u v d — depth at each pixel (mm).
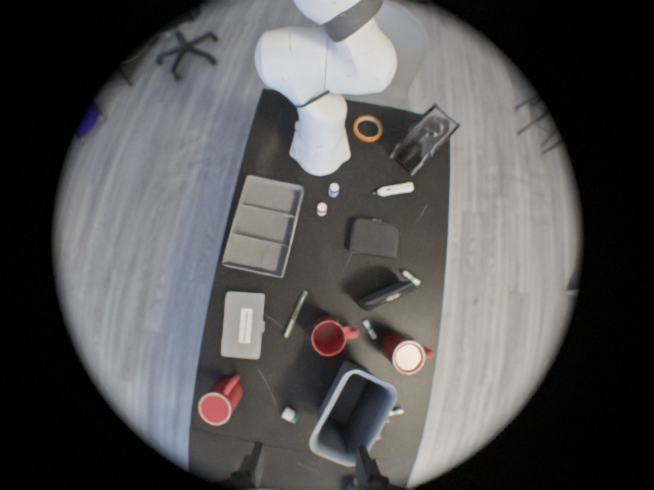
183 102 1582
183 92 1599
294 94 413
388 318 640
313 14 265
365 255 669
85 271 1354
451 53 1732
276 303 641
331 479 557
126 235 1404
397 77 992
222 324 628
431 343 630
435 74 1677
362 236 650
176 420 1217
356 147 728
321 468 563
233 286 646
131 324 1309
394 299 551
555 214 1499
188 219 1431
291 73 366
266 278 652
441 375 1300
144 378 1254
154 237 1406
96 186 1459
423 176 716
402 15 755
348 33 287
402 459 570
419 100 1623
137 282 1354
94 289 1336
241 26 1732
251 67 1645
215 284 646
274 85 399
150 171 1483
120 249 1387
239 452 566
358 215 689
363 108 754
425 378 613
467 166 1538
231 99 1590
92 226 1408
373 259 668
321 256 666
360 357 621
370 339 629
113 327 1300
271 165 711
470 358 1318
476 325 1354
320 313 639
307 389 603
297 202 689
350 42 304
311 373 611
